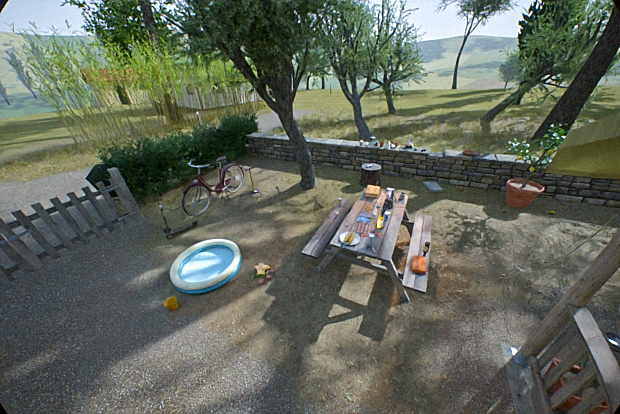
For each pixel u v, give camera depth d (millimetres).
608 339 2399
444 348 2384
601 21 7788
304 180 5467
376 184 5552
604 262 1568
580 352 1678
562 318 1865
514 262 3339
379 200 3595
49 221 3591
